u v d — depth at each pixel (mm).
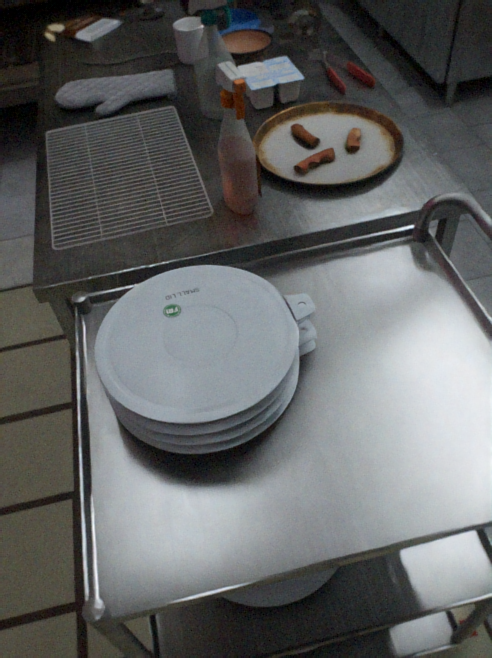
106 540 675
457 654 1356
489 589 953
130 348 743
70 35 1666
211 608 969
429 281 909
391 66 3291
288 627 940
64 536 1622
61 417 1887
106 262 1015
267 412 719
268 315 763
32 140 3066
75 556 1583
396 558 998
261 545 657
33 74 2395
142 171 1193
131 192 1117
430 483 690
